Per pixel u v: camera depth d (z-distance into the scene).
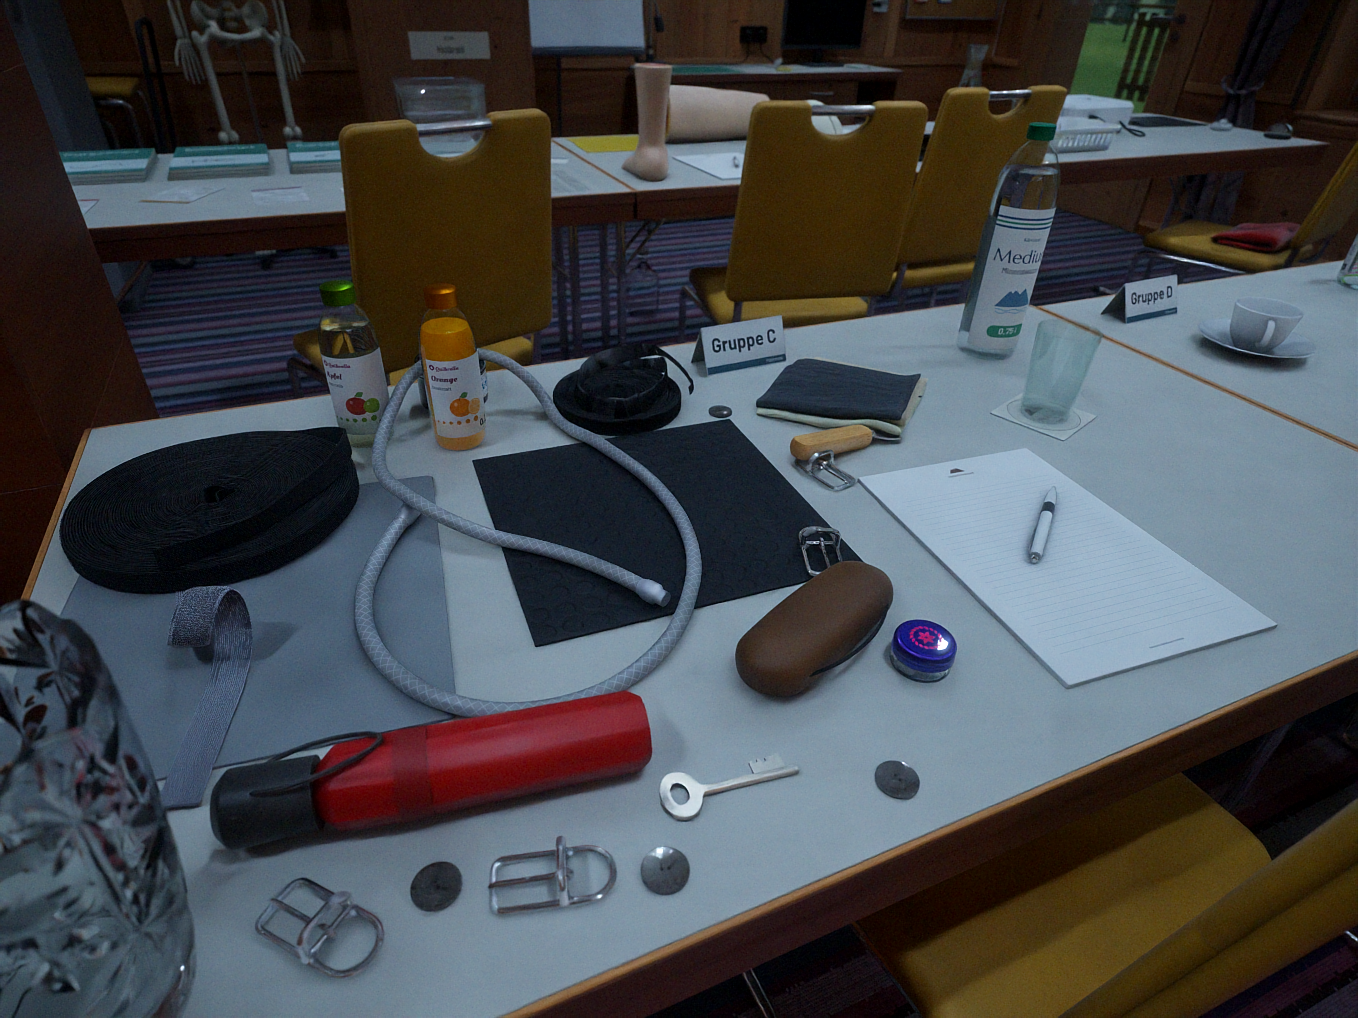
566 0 3.669
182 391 2.561
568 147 2.300
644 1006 0.437
